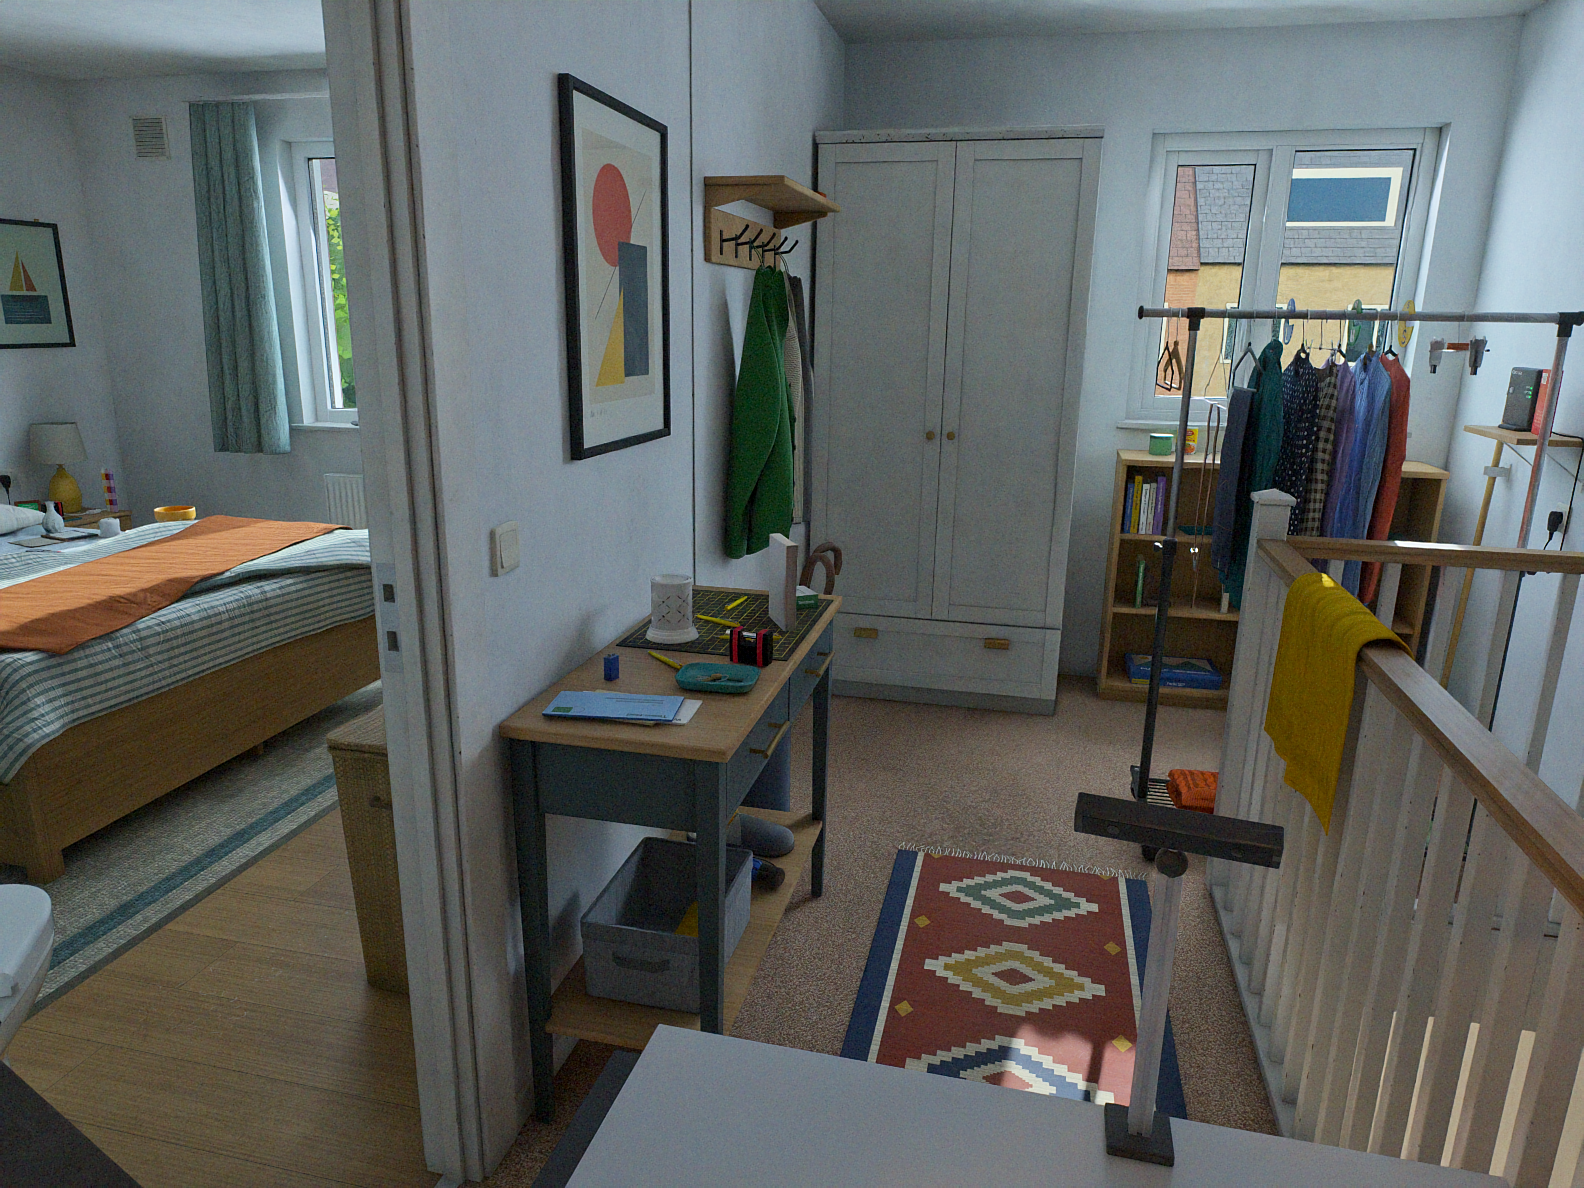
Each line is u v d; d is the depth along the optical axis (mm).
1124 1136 997
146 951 2470
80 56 4455
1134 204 3996
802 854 2519
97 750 2861
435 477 1521
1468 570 3540
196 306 5065
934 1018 2267
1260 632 2592
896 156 3620
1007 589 3910
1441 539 3955
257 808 3176
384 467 1523
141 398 5269
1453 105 3680
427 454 1505
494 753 1767
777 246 3246
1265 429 2630
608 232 2033
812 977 2411
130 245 5067
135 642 2948
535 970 1873
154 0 3630
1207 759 3645
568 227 1861
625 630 2305
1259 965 2308
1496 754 1276
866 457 3911
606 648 2145
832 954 2499
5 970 1658
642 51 2156
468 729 1648
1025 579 3885
